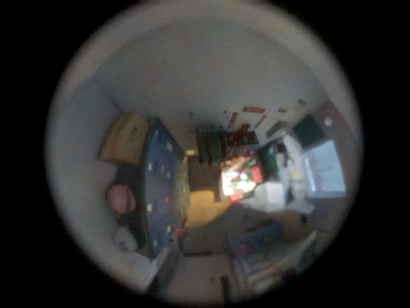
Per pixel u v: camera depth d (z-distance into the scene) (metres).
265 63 0.259
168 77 0.392
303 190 0.762
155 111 0.670
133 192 0.389
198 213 1.651
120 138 0.320
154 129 0.645
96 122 0.244
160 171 0.692
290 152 1.308
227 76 0.424
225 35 0.147
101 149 0.291
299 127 0.851
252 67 0.321
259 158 2.254
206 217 1.594
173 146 1.139
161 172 0.708
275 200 1.287
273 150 1.545
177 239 1.233
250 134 1.113
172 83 0.445
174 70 0.352
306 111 0.547
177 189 1.054
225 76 0.425
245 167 1.361
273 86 0.421
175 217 0.741
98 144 0.280
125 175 0.442
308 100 0.369
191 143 1.486
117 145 0.296
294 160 1.171
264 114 0.802
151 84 0.402
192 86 0.499
